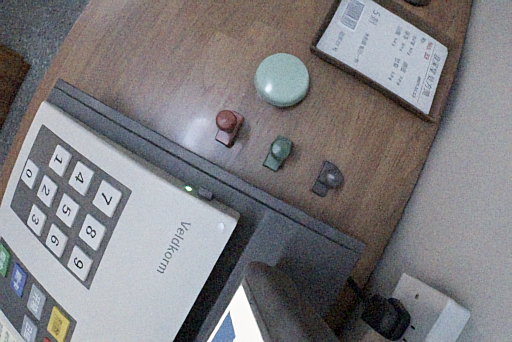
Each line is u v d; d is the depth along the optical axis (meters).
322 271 0.294
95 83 0.408
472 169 0.285
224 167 0.403
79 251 0.238
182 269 0.233
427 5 0.417
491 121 0.279
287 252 0.295
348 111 0.408
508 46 0.279
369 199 0.402
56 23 1.337
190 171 0.298
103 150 0.251
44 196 0.254
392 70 0.405
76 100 0.302
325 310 0.293
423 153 0.406
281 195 0.402
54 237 0.245
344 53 0.405
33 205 0.256
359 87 0.409
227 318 0.160
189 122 0.406
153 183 0.237
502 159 0.238
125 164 0.244
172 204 0.235
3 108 1.261
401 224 0.394
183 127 0.406
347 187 0.403
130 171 0.242
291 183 0.403
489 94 0.299
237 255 0.295
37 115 0.277
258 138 0.405
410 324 0.215
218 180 0.299
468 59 0.385
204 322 0.291
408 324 0.214
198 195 0.257
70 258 0.239
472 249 0.230
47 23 1.337
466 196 0.277
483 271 0.202
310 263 0.295
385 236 0.400
